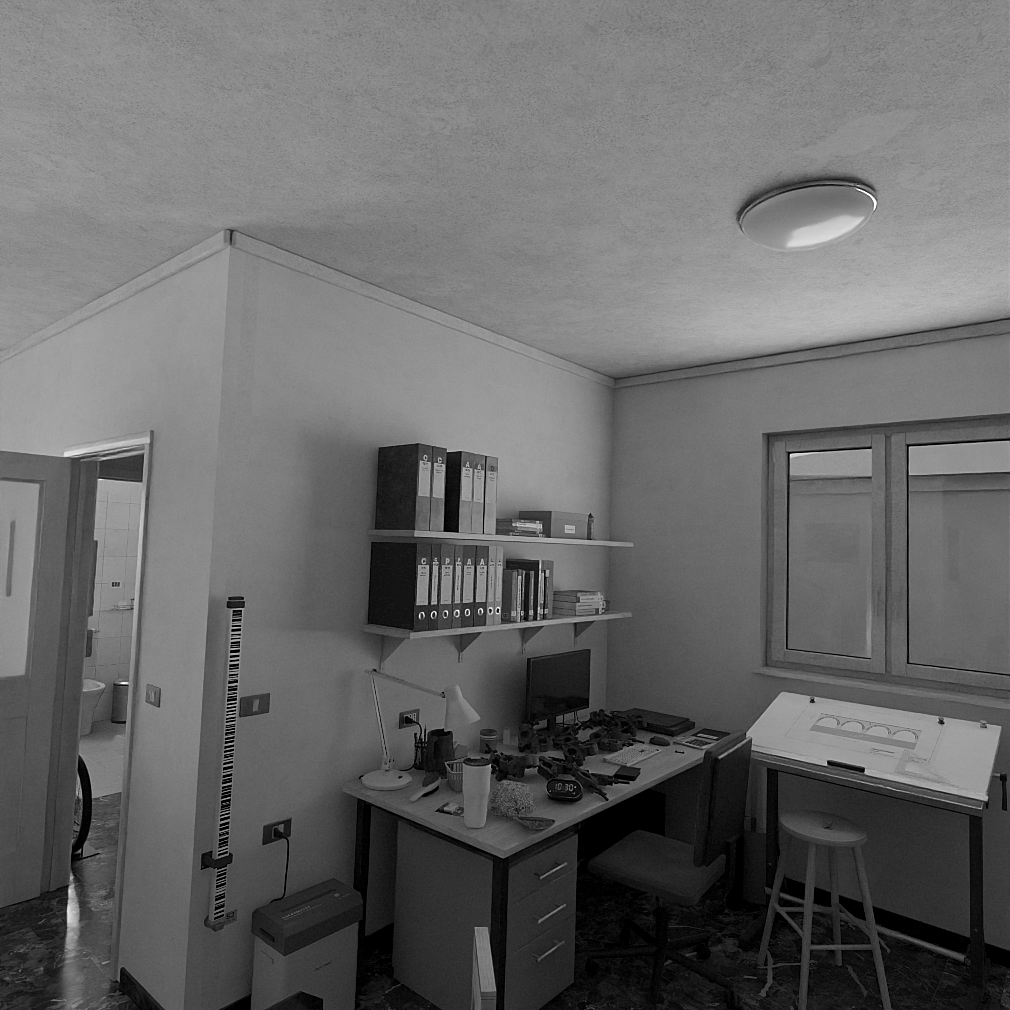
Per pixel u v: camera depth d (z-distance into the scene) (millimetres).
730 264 2624
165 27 1503
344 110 1770
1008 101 1648
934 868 3152
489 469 3102
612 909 3317
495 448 3567
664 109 1722
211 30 1507
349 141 1906
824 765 2850
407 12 1437
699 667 3943
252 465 2541
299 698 2675
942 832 3142
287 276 2662
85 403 3321
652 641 4145
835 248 2458
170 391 2721
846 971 2883
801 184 2027
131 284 2982
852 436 3572
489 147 1912
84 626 3439
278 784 2601
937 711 3186
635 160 1950
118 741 5731
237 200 2261
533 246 2528
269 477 2592
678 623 4045
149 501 2776
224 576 2453
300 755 2675
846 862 3386
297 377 2689
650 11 1412
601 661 4294
